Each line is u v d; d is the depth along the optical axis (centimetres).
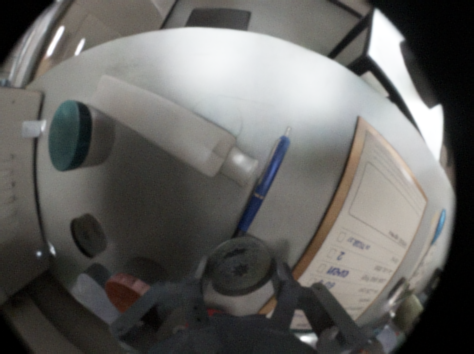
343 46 36.9
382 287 11.9
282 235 13.4
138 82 12.4
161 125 8.3
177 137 8.4
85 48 36.5
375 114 9.2
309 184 12.1
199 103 12.2
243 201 13.3
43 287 20.4
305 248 13.3
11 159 11.0
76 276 21.5
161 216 14.8
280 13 66.6
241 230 12.8
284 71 10.4
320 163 11.6
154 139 8.6
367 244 11.5
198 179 13.5
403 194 9.4
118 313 16.2
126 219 15.7
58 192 17.4
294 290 8.5
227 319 7.1
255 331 6.0
